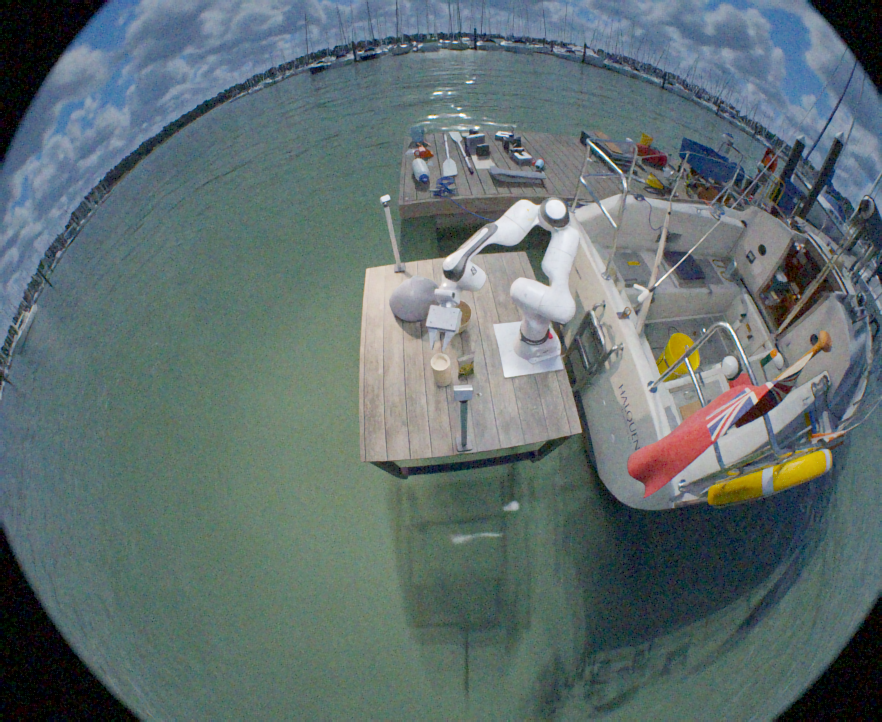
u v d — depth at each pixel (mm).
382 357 1389
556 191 2626
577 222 1783
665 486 979
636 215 1733
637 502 1192
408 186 2686
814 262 1782
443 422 1231
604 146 3001
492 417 1236
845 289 791
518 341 1330
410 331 1457
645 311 1517
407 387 1312
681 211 1676
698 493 924
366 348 1415
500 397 1280
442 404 1271
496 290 1573
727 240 1868
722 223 1709
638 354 1282
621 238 1915
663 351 1772
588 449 1850
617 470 1439
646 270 1885
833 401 877
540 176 2629
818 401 934
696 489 934
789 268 2411
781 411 851
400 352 1400
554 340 1317
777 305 2476
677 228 1809
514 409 1251
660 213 1702
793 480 381
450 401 1277
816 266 1784
